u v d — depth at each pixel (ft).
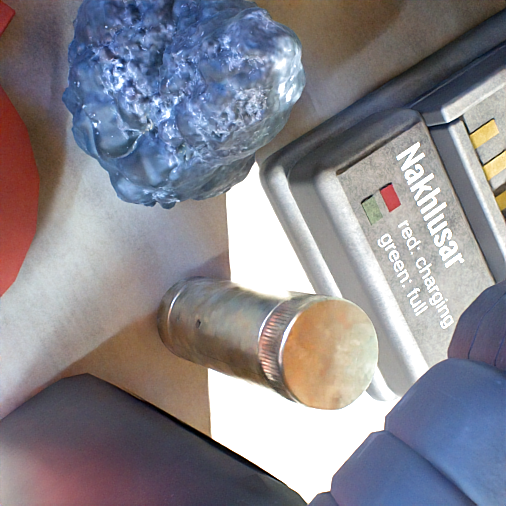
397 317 0.979
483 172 0.999
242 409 1.072
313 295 0.779
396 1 1.155
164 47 0.835
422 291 0.988
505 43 1.122
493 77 0.999
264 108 0.789
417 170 0.978
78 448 0.739
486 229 1.020
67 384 0.916
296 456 1.111
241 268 1.064
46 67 0.946
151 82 0.831
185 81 0.795
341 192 0.936
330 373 0.756
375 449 0.216
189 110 0.793
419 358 0.994
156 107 0.831
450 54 1.119
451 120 0.977
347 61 1.124
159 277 1.015
